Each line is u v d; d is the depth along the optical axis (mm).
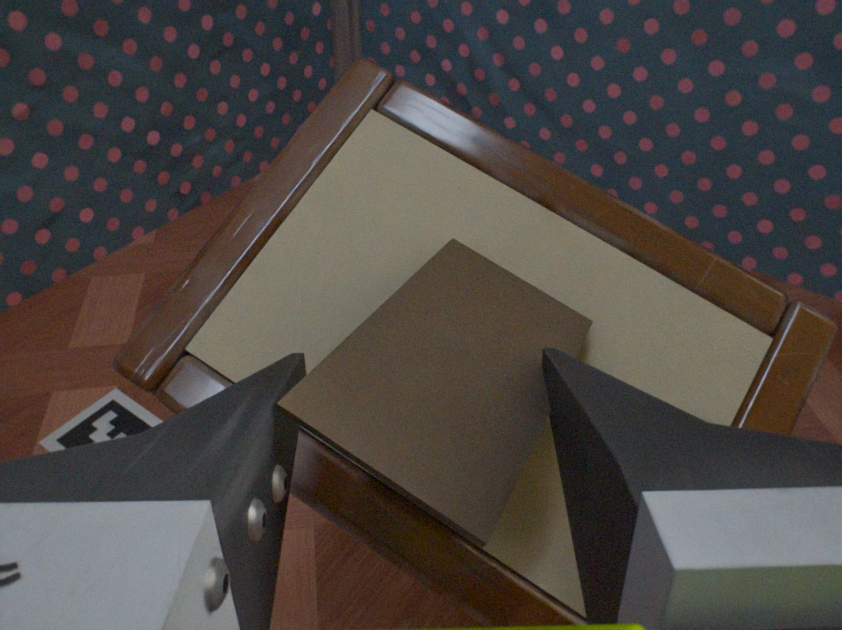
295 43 551
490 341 139
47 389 382
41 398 377
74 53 404
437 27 538
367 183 176
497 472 112
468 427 118
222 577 75
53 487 81
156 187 494
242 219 172
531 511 152
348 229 172
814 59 395
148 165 480
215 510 78
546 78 505
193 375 159
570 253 171
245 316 165
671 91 455
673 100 458
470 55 534
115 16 416
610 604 89
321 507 151
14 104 386
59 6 385
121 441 93
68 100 412
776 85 415
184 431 97
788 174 439
